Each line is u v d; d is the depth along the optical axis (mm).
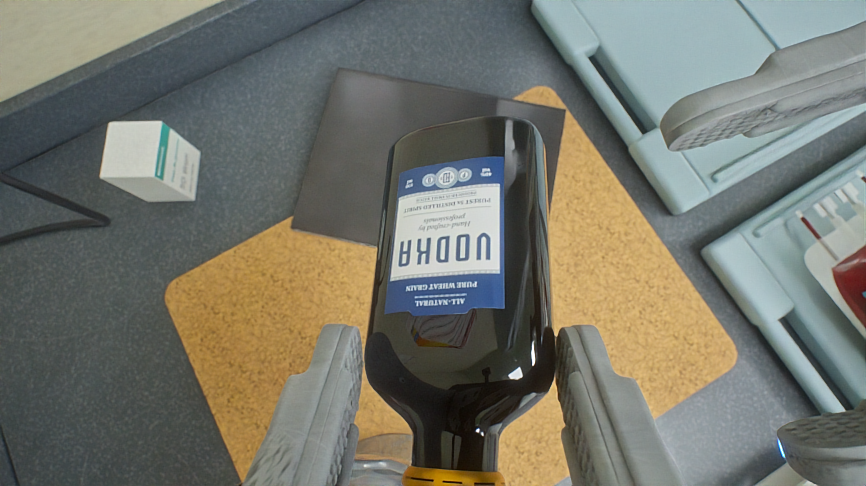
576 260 419
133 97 451
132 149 383
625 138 437
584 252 420
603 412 115
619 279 414
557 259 419
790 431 133
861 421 126
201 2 419
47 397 398
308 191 426
